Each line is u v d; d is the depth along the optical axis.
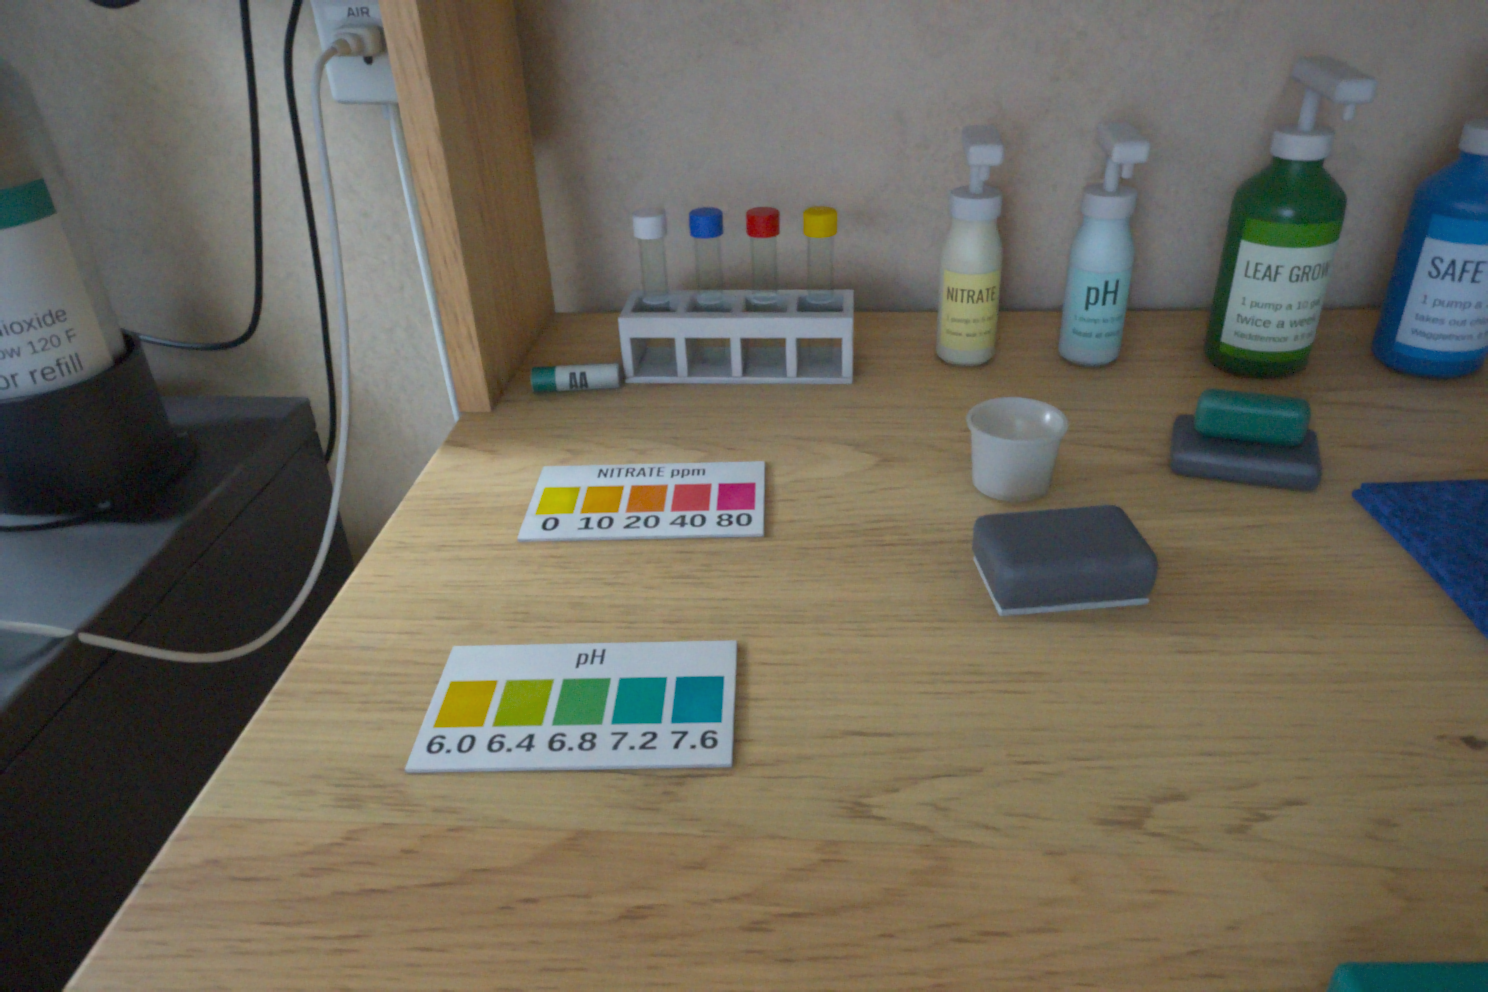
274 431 0.682
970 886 0.323
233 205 0.724
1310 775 0.356
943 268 0.609
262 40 0.668
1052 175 0.670
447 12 0.533
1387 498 0.482
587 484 0.527
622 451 0.559
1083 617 0.429
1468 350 0.583
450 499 0.524
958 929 0.311
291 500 0.701
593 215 0.706
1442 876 0.321
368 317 0.757
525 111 0.658
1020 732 0.376
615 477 0.532
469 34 0.563
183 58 0.678
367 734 0.387
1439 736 0.369
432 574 0.470
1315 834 0.335
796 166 0.680
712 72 0.655
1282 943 0.304
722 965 0.303
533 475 0.541
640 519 0.498
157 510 0.603
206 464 0.646
